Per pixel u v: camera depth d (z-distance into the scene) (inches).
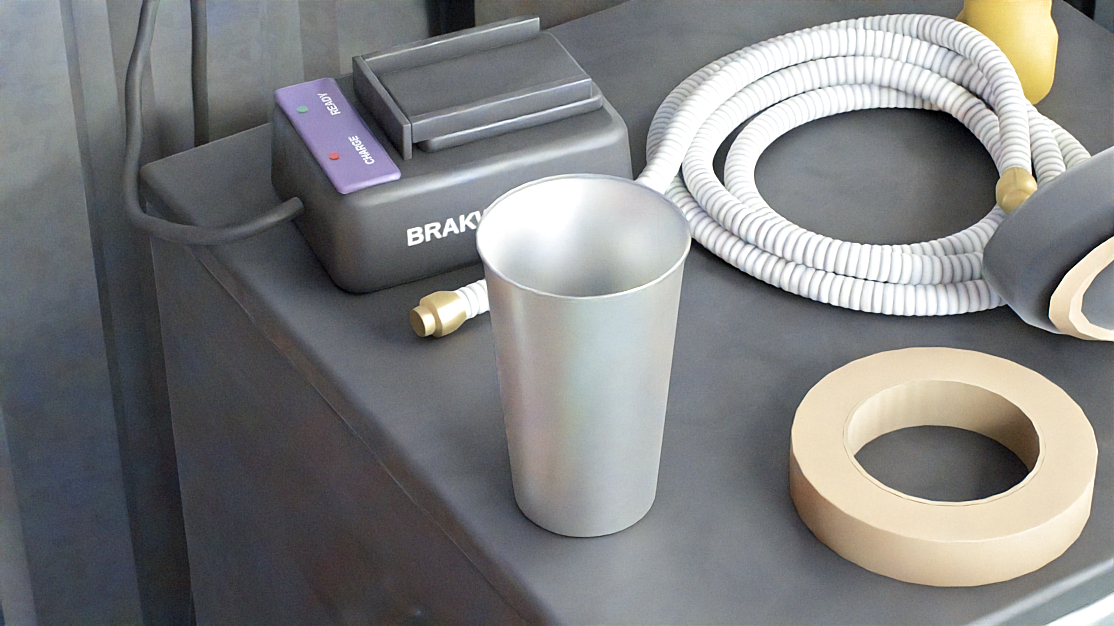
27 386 72.32
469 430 47.02
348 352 48.74
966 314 49.40
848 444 45.14
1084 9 69.39
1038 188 48.00
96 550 76.56
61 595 76.71
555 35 56.94
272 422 51.80
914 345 48.72
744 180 51.81
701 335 49.01
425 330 48.59
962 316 49.36
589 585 43.97
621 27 57.16
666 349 43.13
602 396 42.79
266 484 53.30
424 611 48.24
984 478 45.89
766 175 52.89
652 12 57.61
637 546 44.68
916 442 46.64
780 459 46.34
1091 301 47.06
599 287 44.89
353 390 47.91
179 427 56.86
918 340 48.83
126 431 76.02
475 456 46.48
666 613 43.45
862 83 54.37
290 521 52.80
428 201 49.47
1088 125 54.12
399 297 49.98
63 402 73.24
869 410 46.24
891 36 54.18
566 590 43.89
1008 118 51.76
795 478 45.11
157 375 75.50
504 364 43.29
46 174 69.21
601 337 41.97
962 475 45.96
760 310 49.56
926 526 43.56
